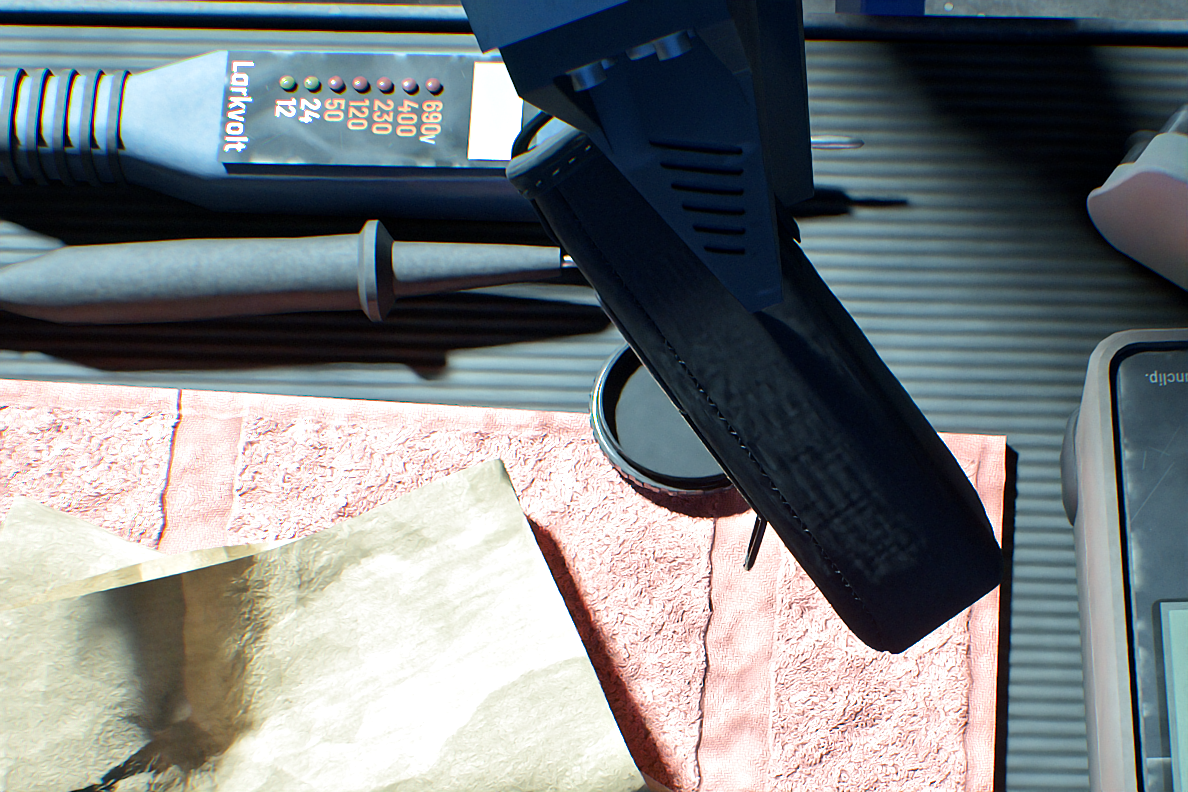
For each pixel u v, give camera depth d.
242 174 0.898
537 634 0.840
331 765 0.836
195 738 0.833
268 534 0.881
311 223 0.920
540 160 0.532
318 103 0.902
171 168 0.901
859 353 0.549
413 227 0.919
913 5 1.305
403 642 0.849
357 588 0.857
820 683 0.863
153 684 0.827
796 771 0.854
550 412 0.893
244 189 0.901
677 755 0.856
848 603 0.549
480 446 0.890
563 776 0.819
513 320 0.908
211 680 0.840
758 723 0.859
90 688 0.817
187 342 0.906
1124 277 0.911
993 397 0.897
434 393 0.900
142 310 0.894
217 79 0.906
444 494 0.863
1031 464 0.890
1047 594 0.876
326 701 0.846
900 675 0.864
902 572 0.546
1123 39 0.938
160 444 0.891
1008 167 0.924
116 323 0.901
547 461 0.888
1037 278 0.911
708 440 0.547
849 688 0.863
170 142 0.899
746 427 0.541
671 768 0.855
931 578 0.547
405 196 0.901
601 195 0.534
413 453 0.889
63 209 0.922
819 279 0.590
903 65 0.936
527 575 0.849
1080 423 0.851
